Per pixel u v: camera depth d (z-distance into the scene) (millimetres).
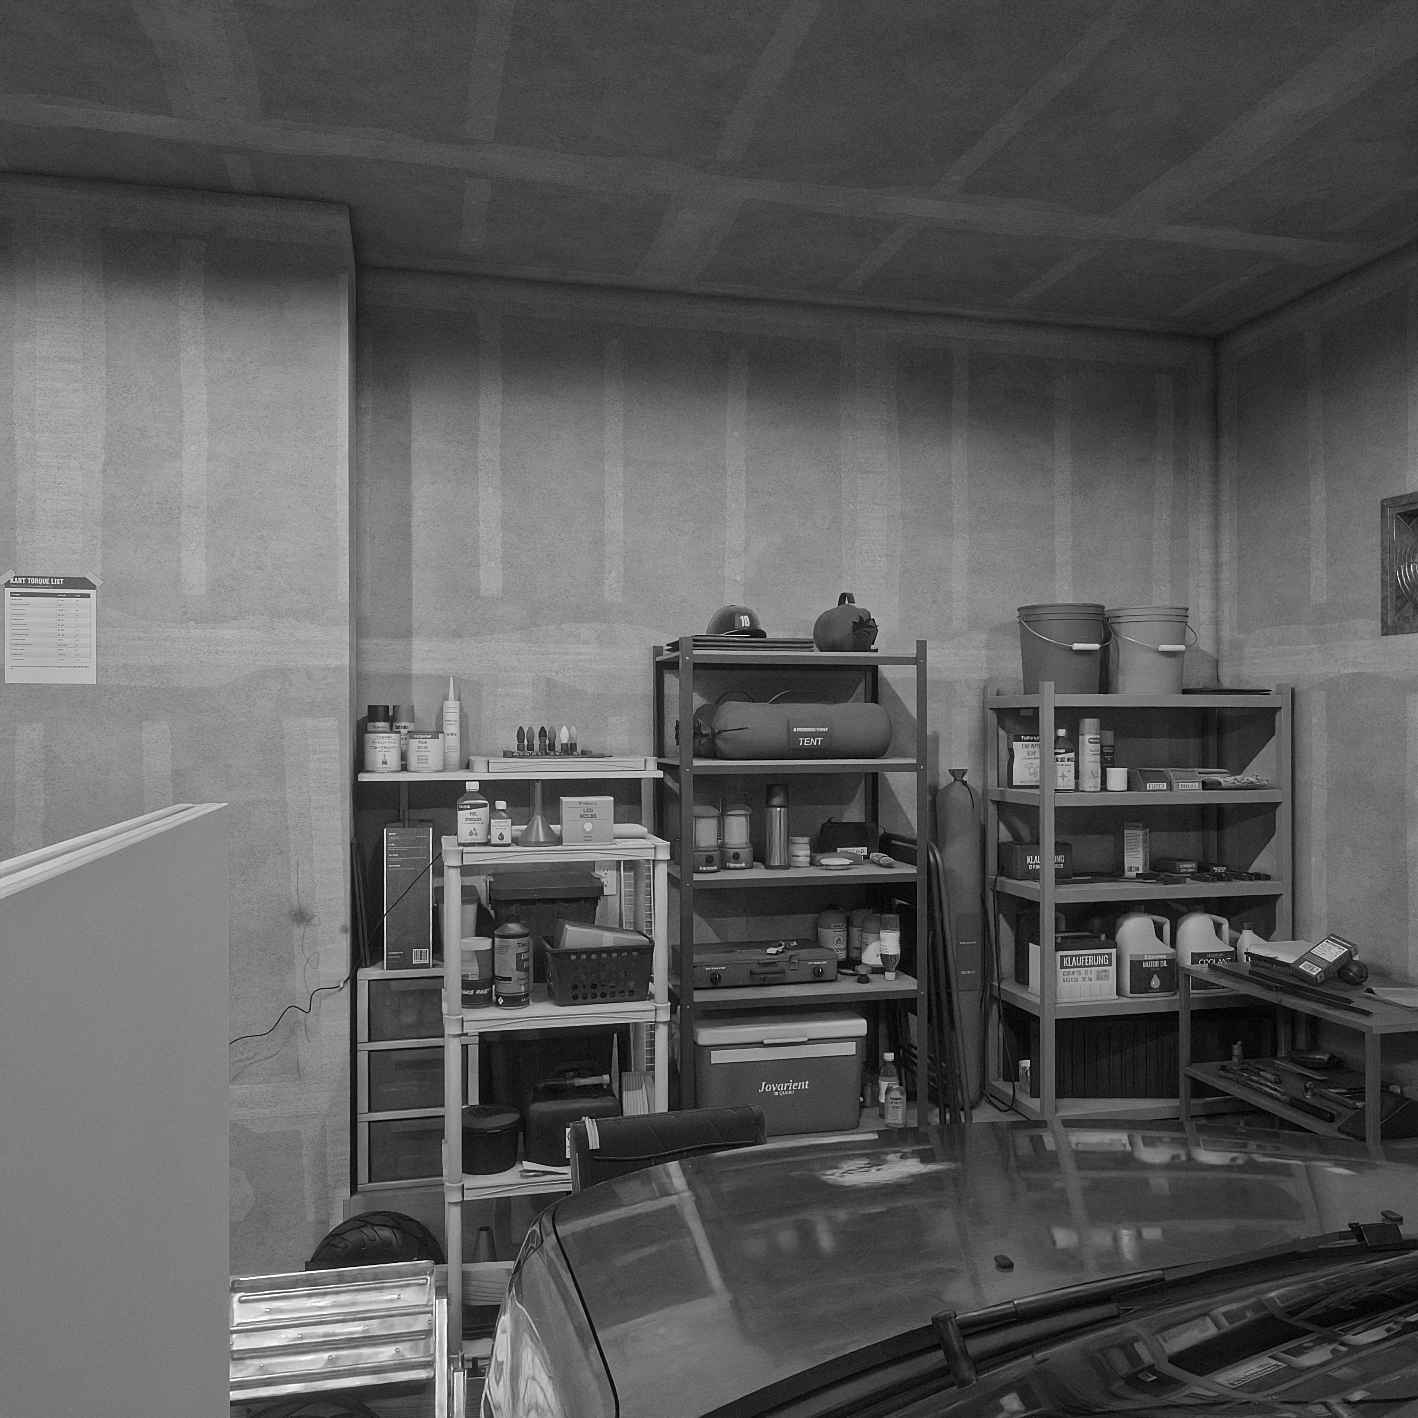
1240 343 4315
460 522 3801
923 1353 1282
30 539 3104
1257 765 4232
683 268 3755
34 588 3105
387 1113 3351
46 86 2677
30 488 3104
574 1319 1442
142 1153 616
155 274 3175
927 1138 2229
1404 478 3601
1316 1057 3886
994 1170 1891
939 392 4186
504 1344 1694
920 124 2855
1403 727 3607
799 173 3108
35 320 3107
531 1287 1669
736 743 3605
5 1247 413
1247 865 4284
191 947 748
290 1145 3253
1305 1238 1414
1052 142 2945
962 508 4206
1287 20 2435
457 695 3799
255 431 3233
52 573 3116
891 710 4143
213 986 827
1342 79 2659
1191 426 4421
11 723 3093
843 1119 3707
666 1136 2731
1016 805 4254
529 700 3852
